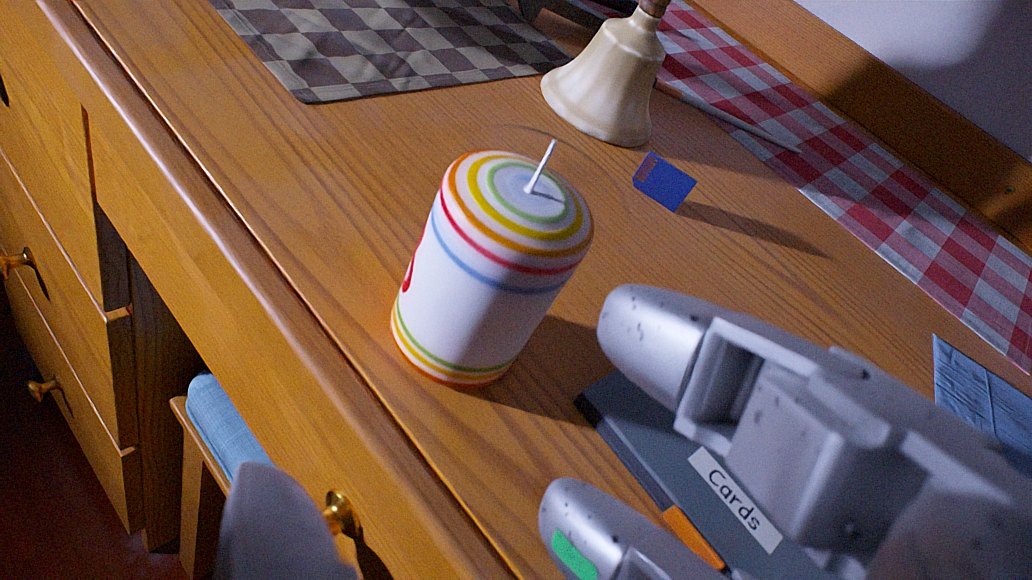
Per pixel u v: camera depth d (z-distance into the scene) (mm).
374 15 383
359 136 296
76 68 268
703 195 390
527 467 209
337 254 241
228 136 262
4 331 910
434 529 183
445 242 180
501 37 433
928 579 62
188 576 793
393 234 260
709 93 514
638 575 139
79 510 796
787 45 640
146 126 248
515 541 190
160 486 682
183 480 632
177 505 747
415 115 327
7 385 863
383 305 232
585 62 383
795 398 101
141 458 615
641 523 150
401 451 195
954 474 81
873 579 70
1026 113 544
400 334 214
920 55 582
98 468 720
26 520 768
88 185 359
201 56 292
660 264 320
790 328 326
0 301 937
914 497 95
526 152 344
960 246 497
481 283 180
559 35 478
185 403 521
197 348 318
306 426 252
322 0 371
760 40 656
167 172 237
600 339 150
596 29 497
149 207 298
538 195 184
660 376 132
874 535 96
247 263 221
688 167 409
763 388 108
